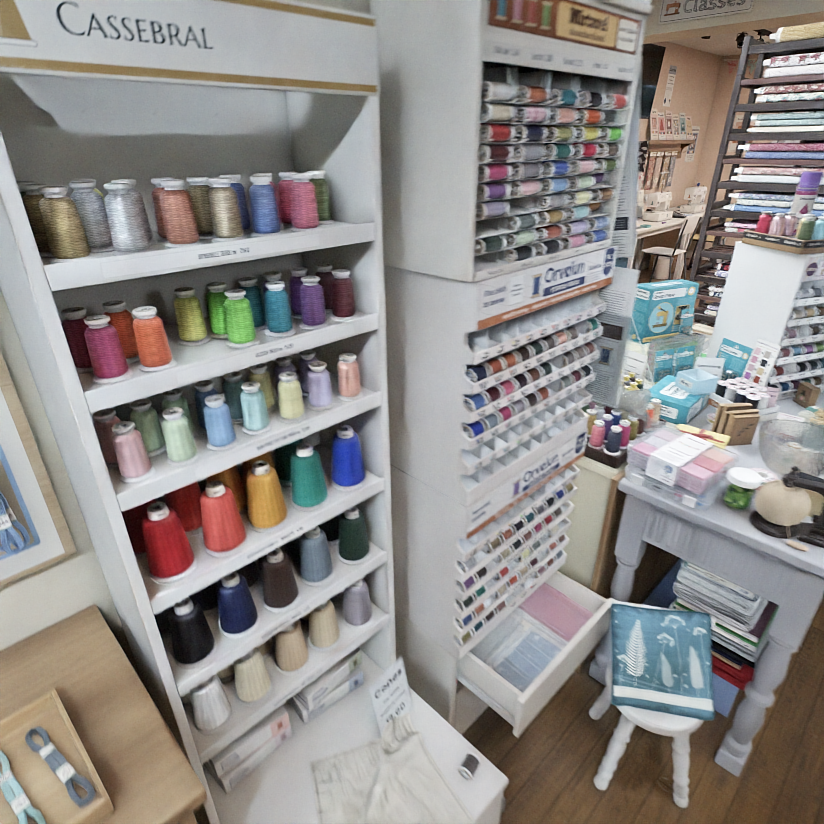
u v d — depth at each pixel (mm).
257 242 686
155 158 757
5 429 724
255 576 1013
